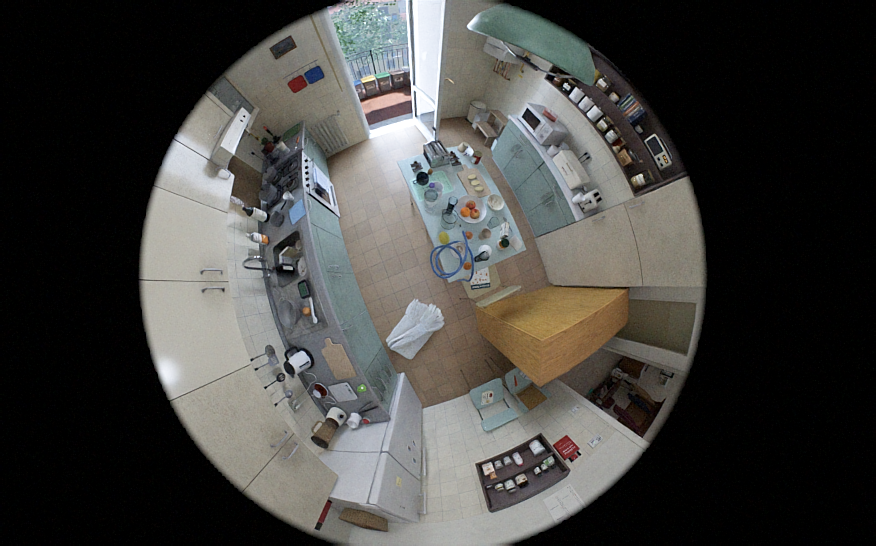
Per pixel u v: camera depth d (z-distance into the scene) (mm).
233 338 397
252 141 798
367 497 281
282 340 962
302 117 1071
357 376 993
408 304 1889
